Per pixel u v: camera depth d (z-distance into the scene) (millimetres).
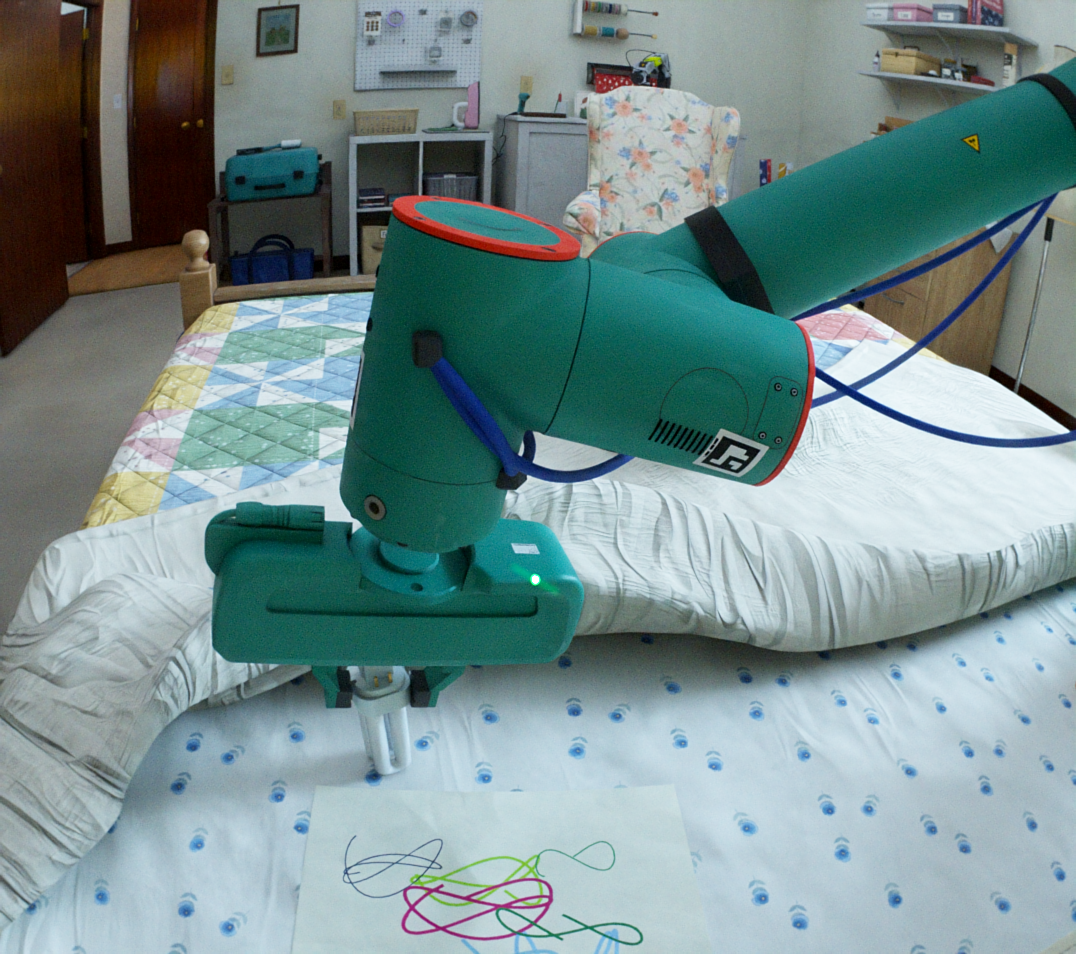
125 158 4570
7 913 273
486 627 397
